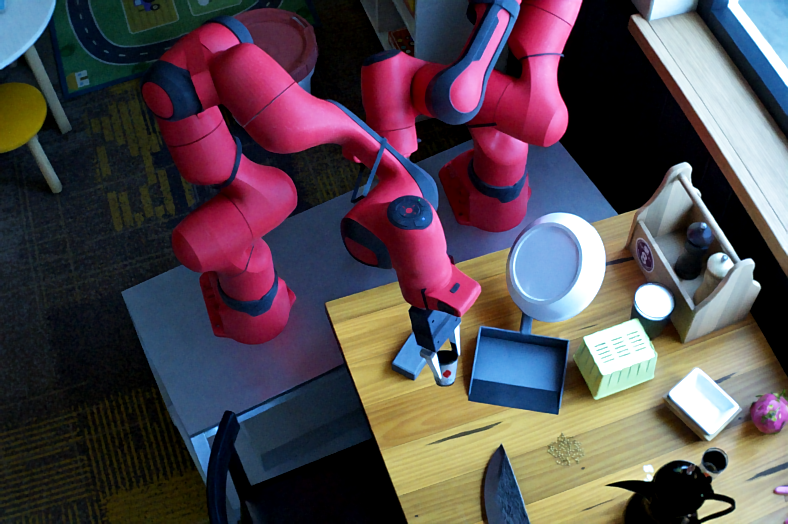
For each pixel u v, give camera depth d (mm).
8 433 2768
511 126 2097
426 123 3377
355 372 2053
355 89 3457
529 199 2428
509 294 2152
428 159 2490
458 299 1726
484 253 2345
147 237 3131
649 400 2019
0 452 2735
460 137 3346
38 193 3222
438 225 1675
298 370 2184
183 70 1678
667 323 2114
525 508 1887
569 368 2058
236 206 1933
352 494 2203
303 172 3266
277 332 2224
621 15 2481
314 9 3661
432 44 3119
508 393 2023
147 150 3316
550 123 2067
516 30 2095
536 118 2070
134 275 3056
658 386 2035
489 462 1949
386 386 2036
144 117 3393
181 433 2635
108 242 3120
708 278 2041
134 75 3491
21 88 3092
